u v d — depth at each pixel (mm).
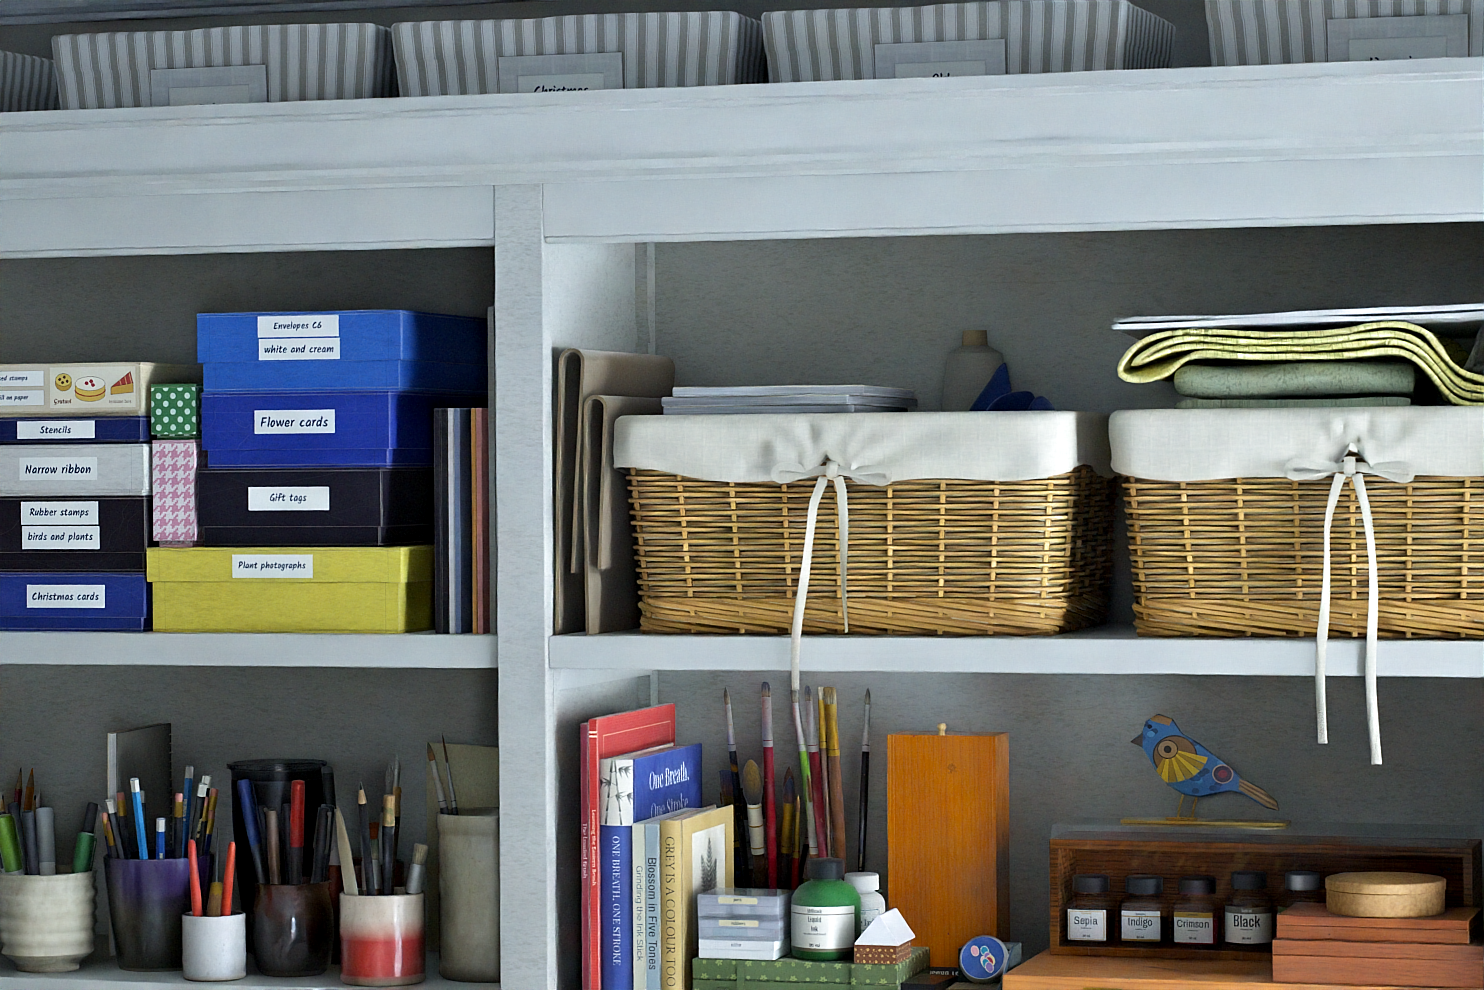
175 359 3596
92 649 3294
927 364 3384
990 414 3068
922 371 3385
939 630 3099
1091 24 3071
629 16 3186
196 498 3290
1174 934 3163
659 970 3154
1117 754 3337
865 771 3323
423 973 3264
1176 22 3432
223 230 3249
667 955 3152
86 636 3296
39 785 3641
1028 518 3070
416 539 3323
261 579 3260
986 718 3371
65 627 3320
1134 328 3053
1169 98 2952
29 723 3643
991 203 3055
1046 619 3081
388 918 3237
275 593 3261
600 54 3195
